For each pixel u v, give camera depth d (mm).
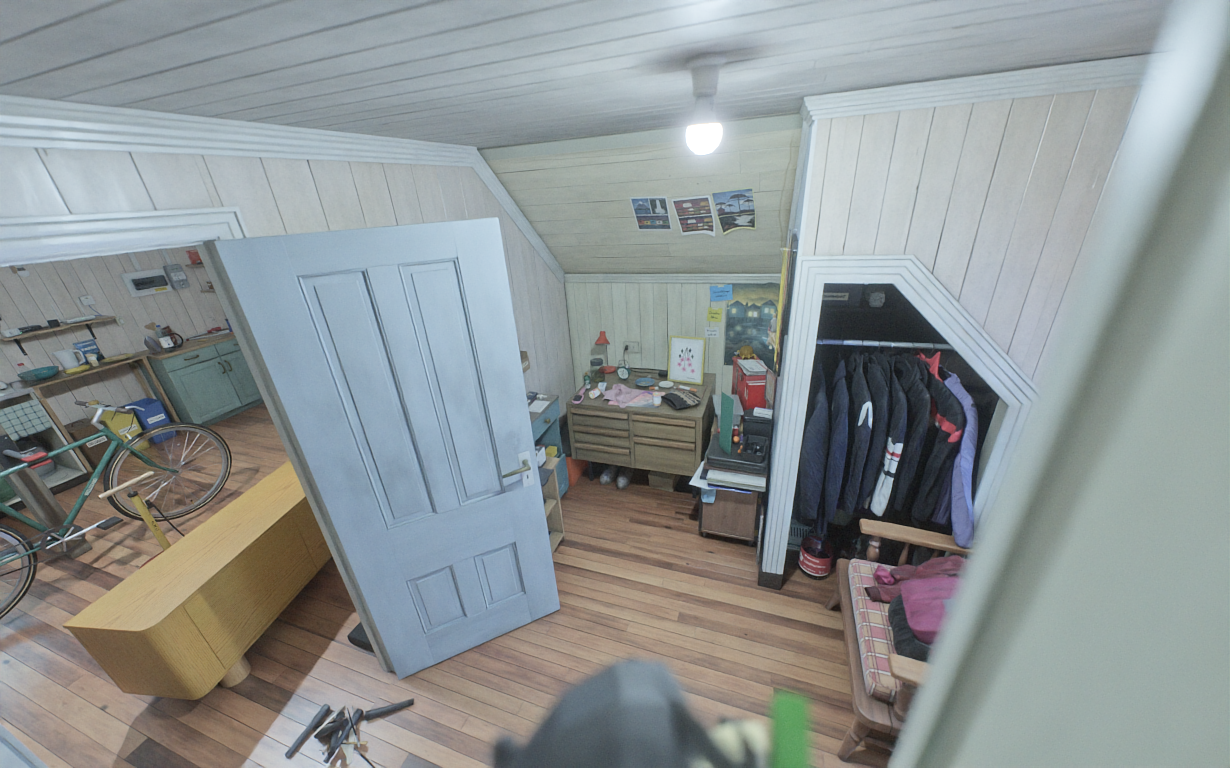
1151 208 116
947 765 203
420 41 719
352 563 1702
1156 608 108
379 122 1387
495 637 2165
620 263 3046
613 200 2437
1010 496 164
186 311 4670
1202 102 105
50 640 2324
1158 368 113
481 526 1899
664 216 2483
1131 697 112
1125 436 121
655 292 3147
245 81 869
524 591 2147
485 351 1632
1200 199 106
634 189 2319
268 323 1315
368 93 1024
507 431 1789
